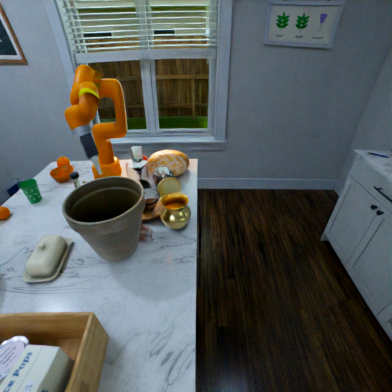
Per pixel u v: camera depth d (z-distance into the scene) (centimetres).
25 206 95.7
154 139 242.2
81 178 116.2
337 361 120.2
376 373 115.9
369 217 139.0
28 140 238.5
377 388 111.0
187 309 58.3
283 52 188.9
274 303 152.1
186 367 46.5
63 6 175.1
